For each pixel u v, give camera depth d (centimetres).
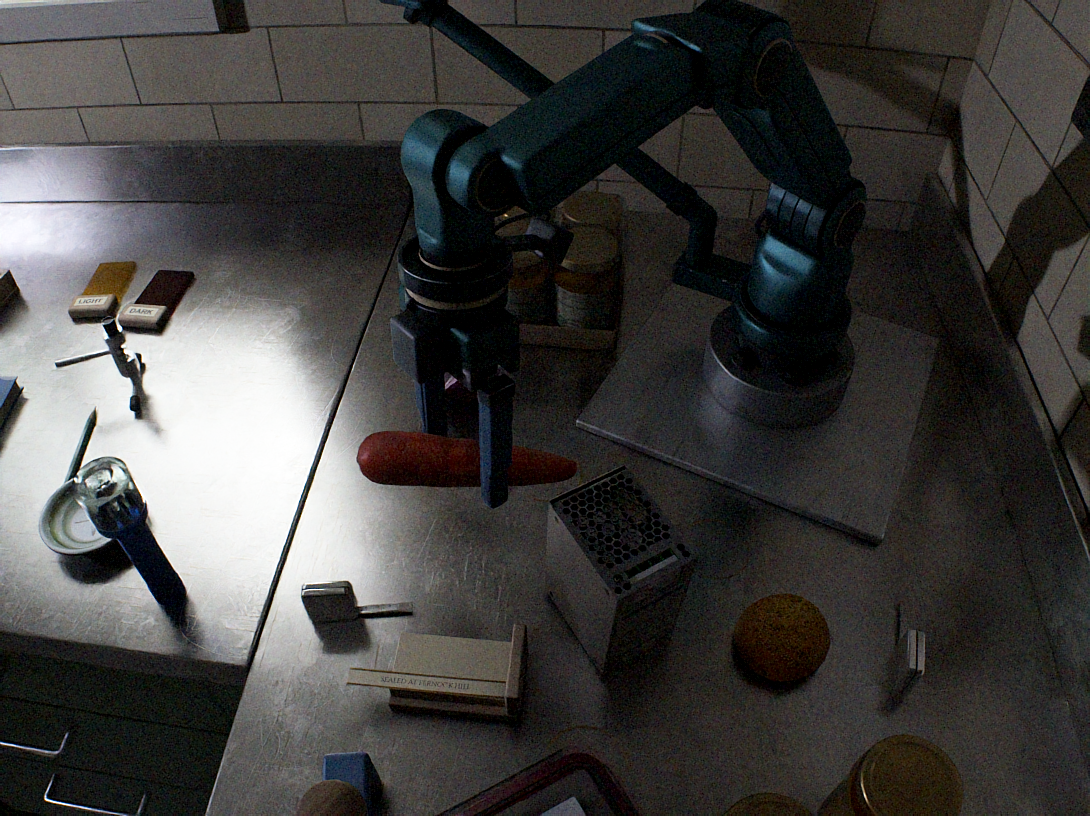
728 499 75.3
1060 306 69.4
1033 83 74.5
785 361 77.5
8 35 92.7
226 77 97.9
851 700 61.7
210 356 88.3
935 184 97.1
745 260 100.3
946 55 88.5
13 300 95.6
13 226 107.2
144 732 82.5
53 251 102.7
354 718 60.8
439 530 72.9
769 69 48.4
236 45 94.8
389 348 89.1
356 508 74.4
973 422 82.0
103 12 90.3
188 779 93.1
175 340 90.1
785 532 72.8
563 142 41.7
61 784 104.0
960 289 88.0
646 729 60.4
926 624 66.2
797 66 50.1
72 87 99.6
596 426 79.9
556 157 41.8
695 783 57.5
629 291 95.9
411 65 95.7
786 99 51.4
